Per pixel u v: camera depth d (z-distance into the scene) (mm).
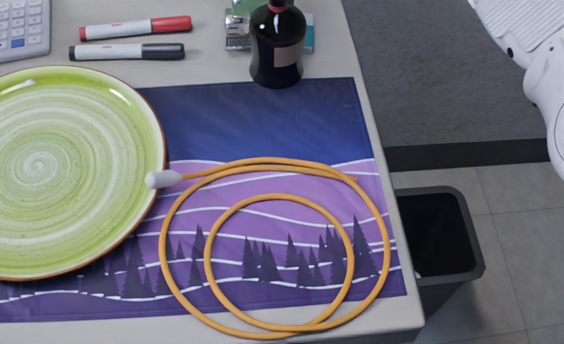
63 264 608
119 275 616
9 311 586
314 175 695
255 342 588
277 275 626
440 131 1538
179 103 742
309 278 626
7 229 627
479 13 510
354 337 598
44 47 770
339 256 641
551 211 1597
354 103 755
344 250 645
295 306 608
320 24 832
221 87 759
